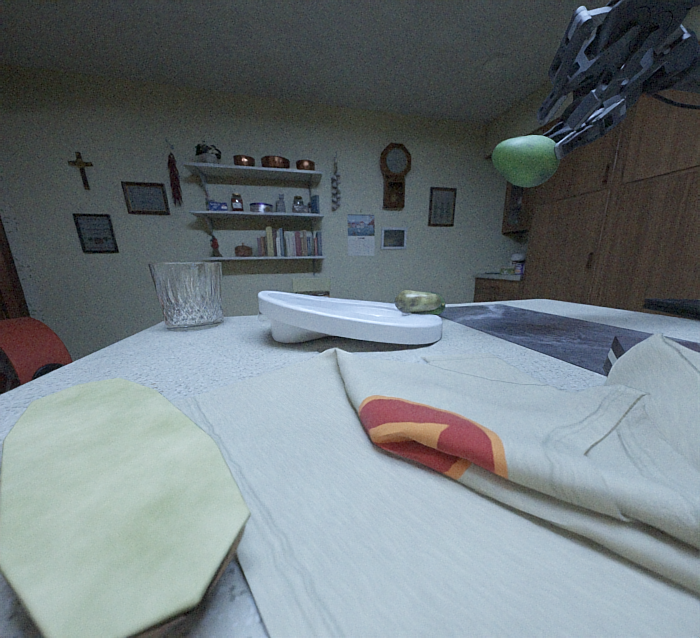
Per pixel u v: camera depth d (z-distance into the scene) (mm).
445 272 2888
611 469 153
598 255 1777
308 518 145
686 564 111
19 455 159
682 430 151
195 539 109
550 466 140
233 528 113
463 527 139
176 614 87
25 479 141
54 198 1971
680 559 112
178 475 142
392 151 2391
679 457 143
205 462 151
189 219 2206
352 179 2448
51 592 92
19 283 2021
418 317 502
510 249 3024
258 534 137
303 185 2359
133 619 85
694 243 1344
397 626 102
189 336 533
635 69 315
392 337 419
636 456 157
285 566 123
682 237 1384
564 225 1974
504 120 2421
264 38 1592
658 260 1480
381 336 416
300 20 1477
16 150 1865
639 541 119
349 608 107
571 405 221
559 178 1987
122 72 1855
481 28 1545
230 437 214
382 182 2519
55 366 1533
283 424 231
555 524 136
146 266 2205
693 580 109
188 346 467
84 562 101
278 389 295
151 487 135
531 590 112
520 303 877
